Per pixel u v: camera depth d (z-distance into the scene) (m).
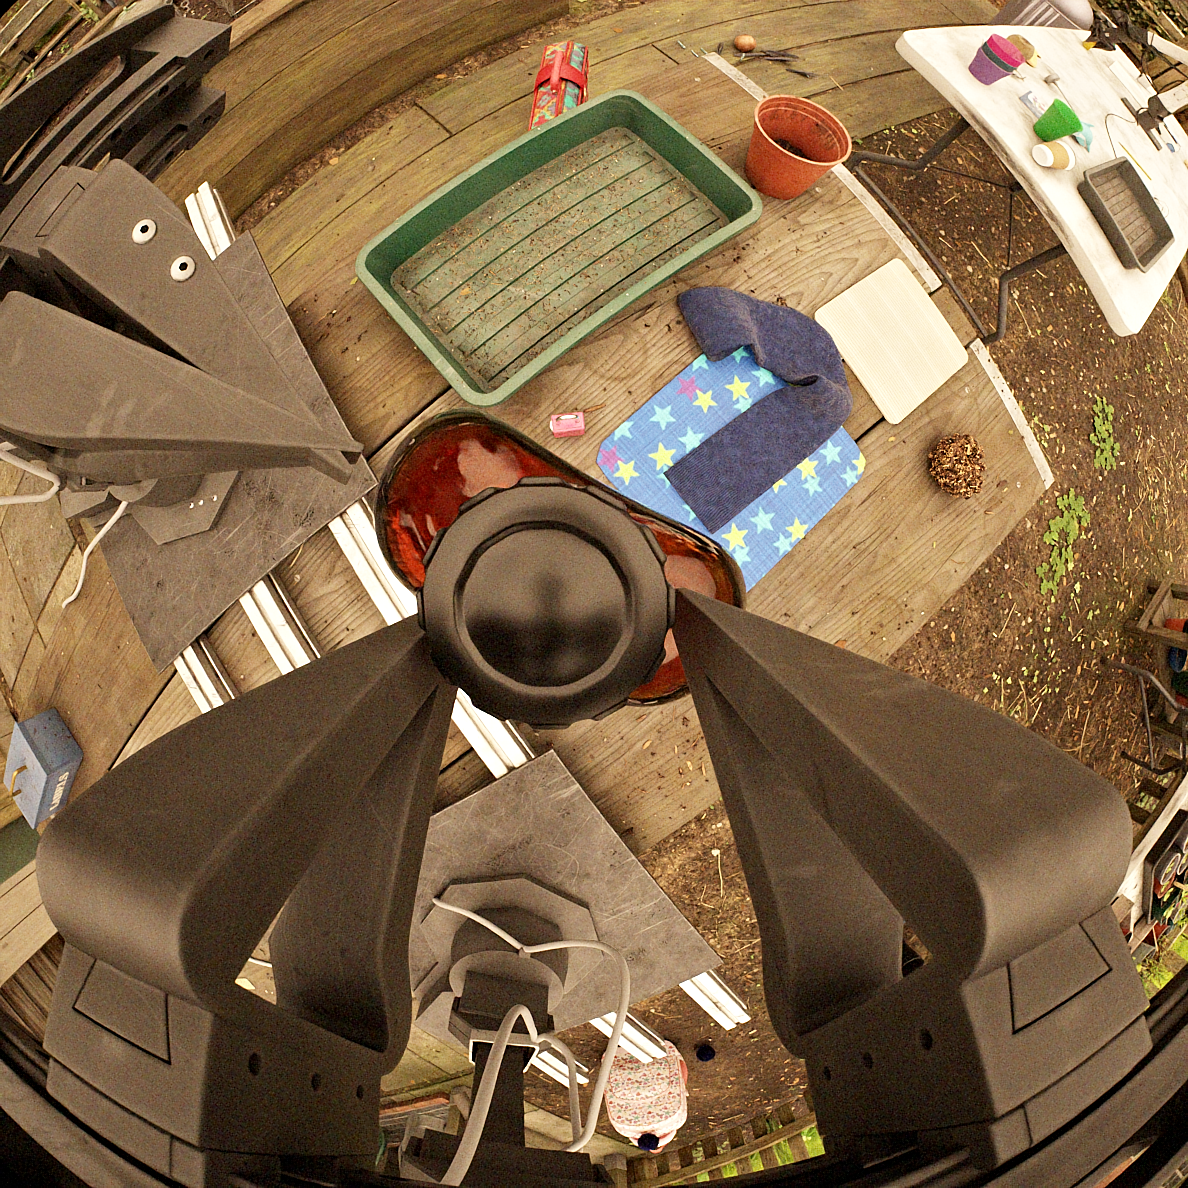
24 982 0.607
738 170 0.503
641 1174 1.626
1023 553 1.425
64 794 0.525
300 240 1.189
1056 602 1.454
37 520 1.207
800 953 0.055
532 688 0.066
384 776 0.070
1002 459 0.562
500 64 1.136
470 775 0.570
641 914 0.554
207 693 0.502
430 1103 1.550
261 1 0.552
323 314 0.499
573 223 0.503
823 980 0.054
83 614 0.516
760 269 0.521
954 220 1.279
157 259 0.052
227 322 0.065
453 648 0.065
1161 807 1.405
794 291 0.525
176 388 0.061
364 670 0.061
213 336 0.063
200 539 0.476
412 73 1.066
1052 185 0.568
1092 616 1.476
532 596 0.063
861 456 0.550
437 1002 0.501
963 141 1.232
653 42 1.152
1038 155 0.539
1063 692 1.501
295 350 0.460
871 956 0.055
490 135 1.181
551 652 0.064
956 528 0.568
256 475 0.473
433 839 0.529
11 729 1.219
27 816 0.444
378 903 0.057
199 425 0.065
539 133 0.436
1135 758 1.479
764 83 1.188
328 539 0.531
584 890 0.546
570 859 0.540
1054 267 1.310
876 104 1.205
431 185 1.195
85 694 0.529
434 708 0.079
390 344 0.510
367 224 1.198
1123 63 0.485
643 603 0.065
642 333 0.524
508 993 0.446
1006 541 1.417
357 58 0.872
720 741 0.078
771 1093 1.696
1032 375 1.356
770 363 0.525
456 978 0.465
